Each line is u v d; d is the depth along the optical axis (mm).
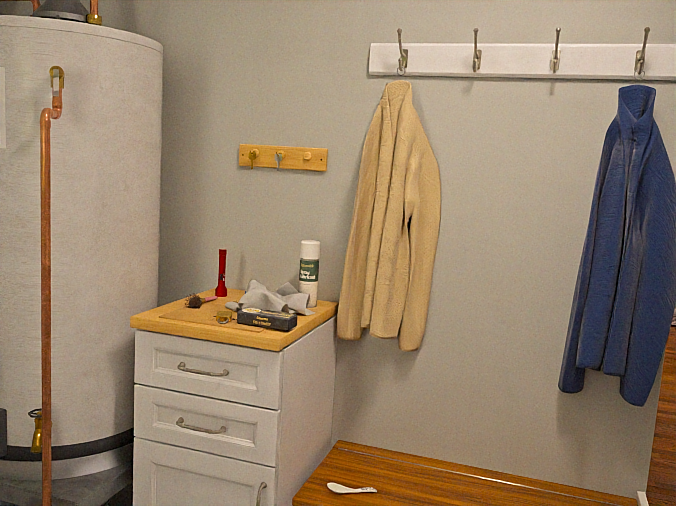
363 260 1943
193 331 1661
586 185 1770
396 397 2016
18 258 1665
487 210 1862
